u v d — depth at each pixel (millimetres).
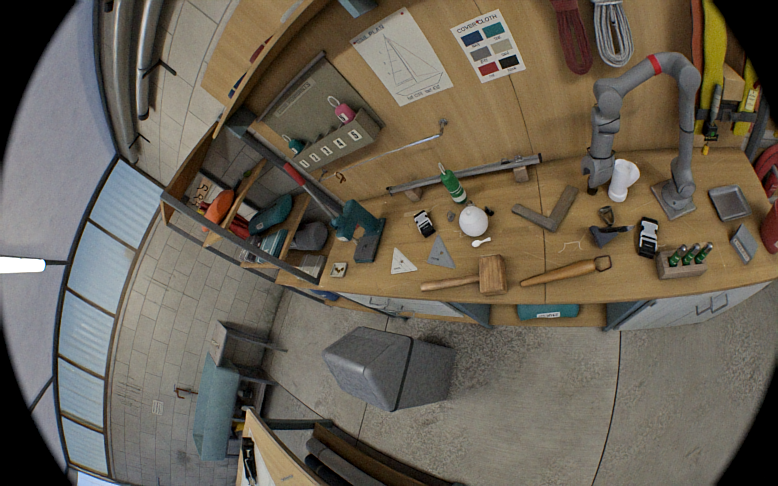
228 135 1060
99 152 932
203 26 447
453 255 857
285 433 1932
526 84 542
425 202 1073
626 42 245
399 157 999
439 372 1264
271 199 1685
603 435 670
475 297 732
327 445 1394
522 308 1156
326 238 1673
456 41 490
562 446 784
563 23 307
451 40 491
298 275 1253
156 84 666
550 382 1034
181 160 1371
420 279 894
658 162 462
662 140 431
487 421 1124
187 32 449
